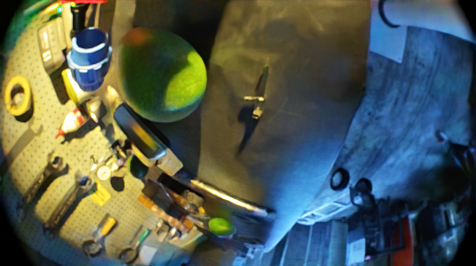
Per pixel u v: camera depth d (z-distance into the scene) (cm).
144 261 50.1
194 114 16.4
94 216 30.8
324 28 7.0
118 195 45.7
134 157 31.5
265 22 8.2
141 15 10.3
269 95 11.7
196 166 24.5
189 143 20.6
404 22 17.5
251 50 9.9
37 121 11.8
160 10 9.6
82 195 28.0
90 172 33.6
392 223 101.2
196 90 9.3
